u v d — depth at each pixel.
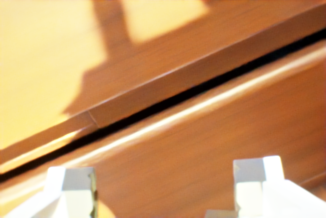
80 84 0.606
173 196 0.735
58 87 0.602
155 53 0.604
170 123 0.667
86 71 0.598
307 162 0.753
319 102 0.695
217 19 0.596
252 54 0.663
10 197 0.679
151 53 0.603
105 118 0.672
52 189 0.278
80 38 0.574
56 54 0.579
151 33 0.588
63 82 0.600
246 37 0.618
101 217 0.729
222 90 0.666
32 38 0.562
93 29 0.571
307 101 0.690
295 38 0.663
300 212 0.255
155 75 0.620
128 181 0.703
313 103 0.694
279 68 0.661
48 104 0.612
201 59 0.652
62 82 0.600
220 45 0.615
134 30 0.582
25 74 0.584
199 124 0.674
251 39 0.651
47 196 0.274
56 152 0.845
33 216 0.265
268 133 0.706
